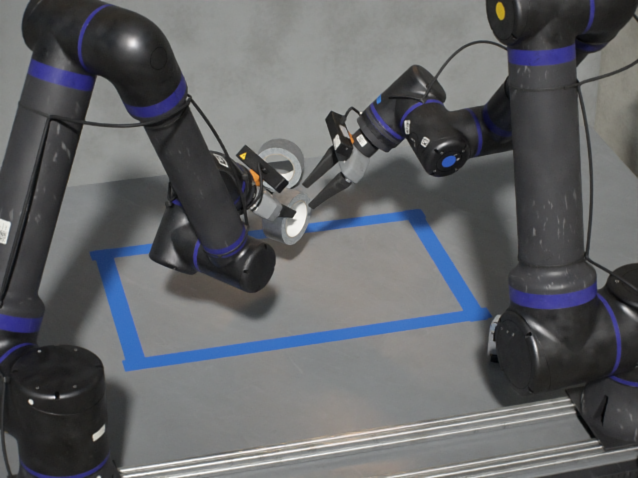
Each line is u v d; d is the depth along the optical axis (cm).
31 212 283.0
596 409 312.3
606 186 402.3
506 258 373.0
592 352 295.8
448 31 416.8
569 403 321.3
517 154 289.0
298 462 309.7
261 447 308.5
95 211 388.5
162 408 323.4
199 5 394.5
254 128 415.1
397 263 370.6
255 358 338.5
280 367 335.9
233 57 403.8
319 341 344.0
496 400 327.1
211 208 302.5
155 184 400.0
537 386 294.4
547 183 287.0
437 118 332.3
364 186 400.4
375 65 415.8
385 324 349.7
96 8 276.8
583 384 331.9
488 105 330.9
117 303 355.1
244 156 339.4
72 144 284.3
